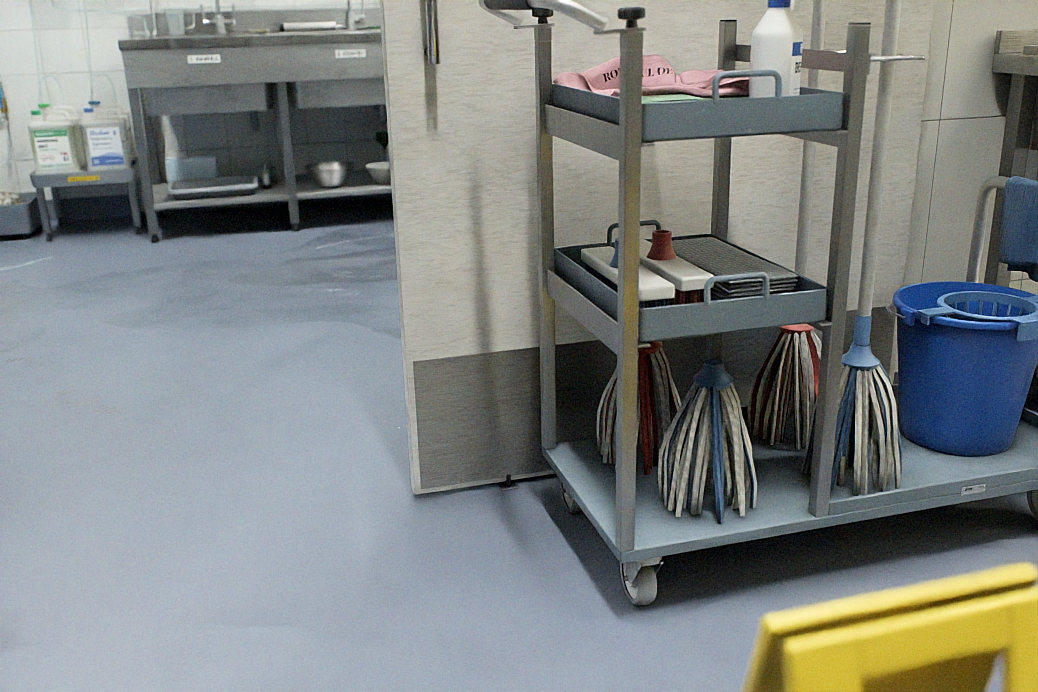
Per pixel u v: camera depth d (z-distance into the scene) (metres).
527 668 1.561
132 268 4.044
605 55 1.914
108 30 4.740
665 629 1.650
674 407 1.873
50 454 2.359
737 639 1.620
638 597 1.677
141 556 1.909
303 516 2.044
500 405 2.083
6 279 3.923
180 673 1.569
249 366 2.906
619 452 1.549
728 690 1.501
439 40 1.765
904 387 1.948
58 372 2.895
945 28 2.159
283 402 2.636
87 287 3.781
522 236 1.982
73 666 1.592
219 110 4.409
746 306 1.526
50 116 4.646
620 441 1.539
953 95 2.216
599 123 1.502
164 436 2.443
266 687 1.532
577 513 2.004
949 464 1.868
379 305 3.466
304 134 5.137
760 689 0.662
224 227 4.760
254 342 3.114
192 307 3.495
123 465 2.293
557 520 2.004
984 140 2.276
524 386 2.085
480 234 1.956
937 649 0.631
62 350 3.083
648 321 1.488
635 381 1.507
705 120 1.412
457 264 1.962
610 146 1.469
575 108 1.650
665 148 2.008
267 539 1.959
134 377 2.841
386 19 1.782
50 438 2.448
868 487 1.789
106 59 4.776
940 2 2.136
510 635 1.644
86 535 1.990
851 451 1.849
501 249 1.978
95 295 3.672
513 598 1.745
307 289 3.683
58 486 2.199
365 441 2.388
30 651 1.632
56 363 2.970
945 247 2.338
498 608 1.718
